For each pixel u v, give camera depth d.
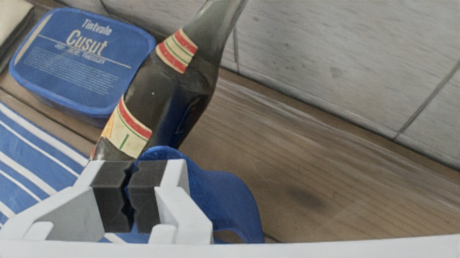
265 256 0.064
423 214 0.359
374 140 0.396
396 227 0.357
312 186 0.382
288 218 0.371
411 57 0.282
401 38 0.270
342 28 0.296
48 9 0.517
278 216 0.373
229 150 0.406
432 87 0.298
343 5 0.273
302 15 0.307
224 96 0.433
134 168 0.111
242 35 0.379
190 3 0.374
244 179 0.391
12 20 0.468
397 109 0.351
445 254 0.060
